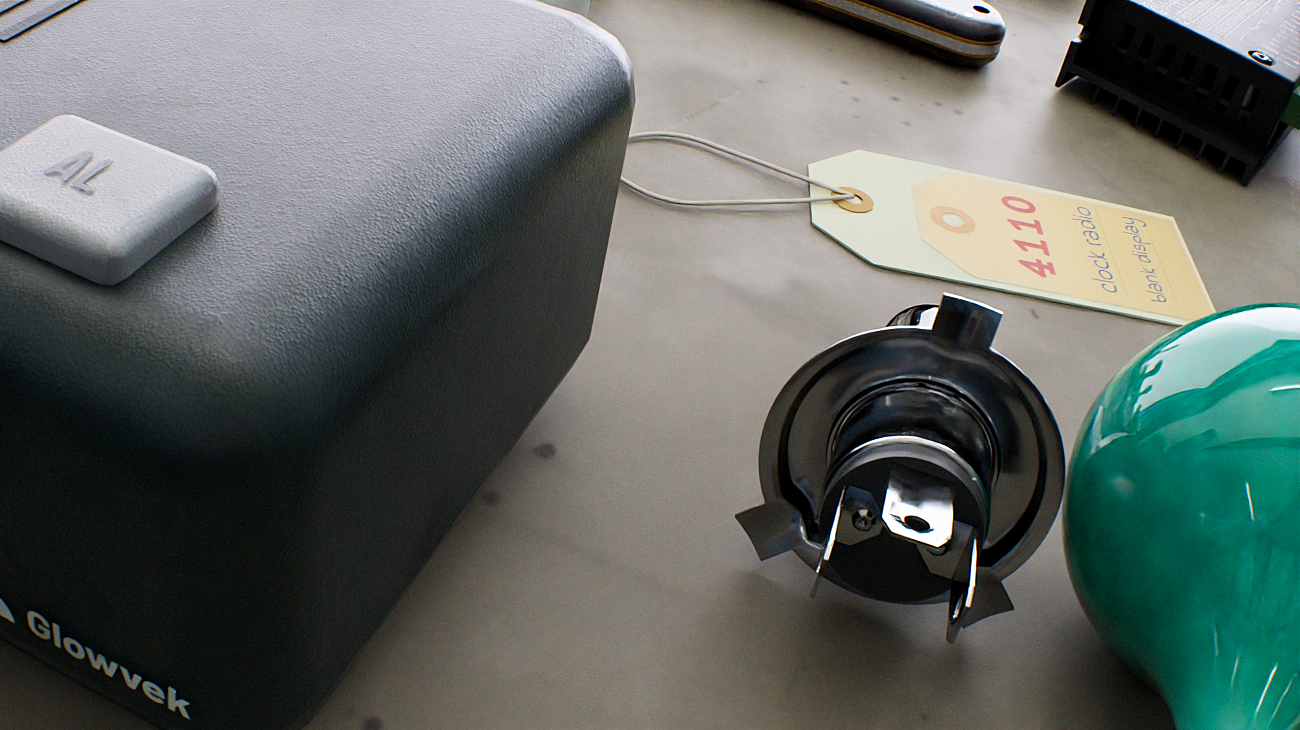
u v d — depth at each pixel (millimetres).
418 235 135
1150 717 183
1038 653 189
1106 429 171
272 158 137
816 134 299
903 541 168
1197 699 150
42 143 125
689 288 245
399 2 170
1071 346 252
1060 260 274
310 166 137
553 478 201
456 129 148
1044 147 316
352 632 147
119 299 116
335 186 135
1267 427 152
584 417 213
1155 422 162
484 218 145
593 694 171
